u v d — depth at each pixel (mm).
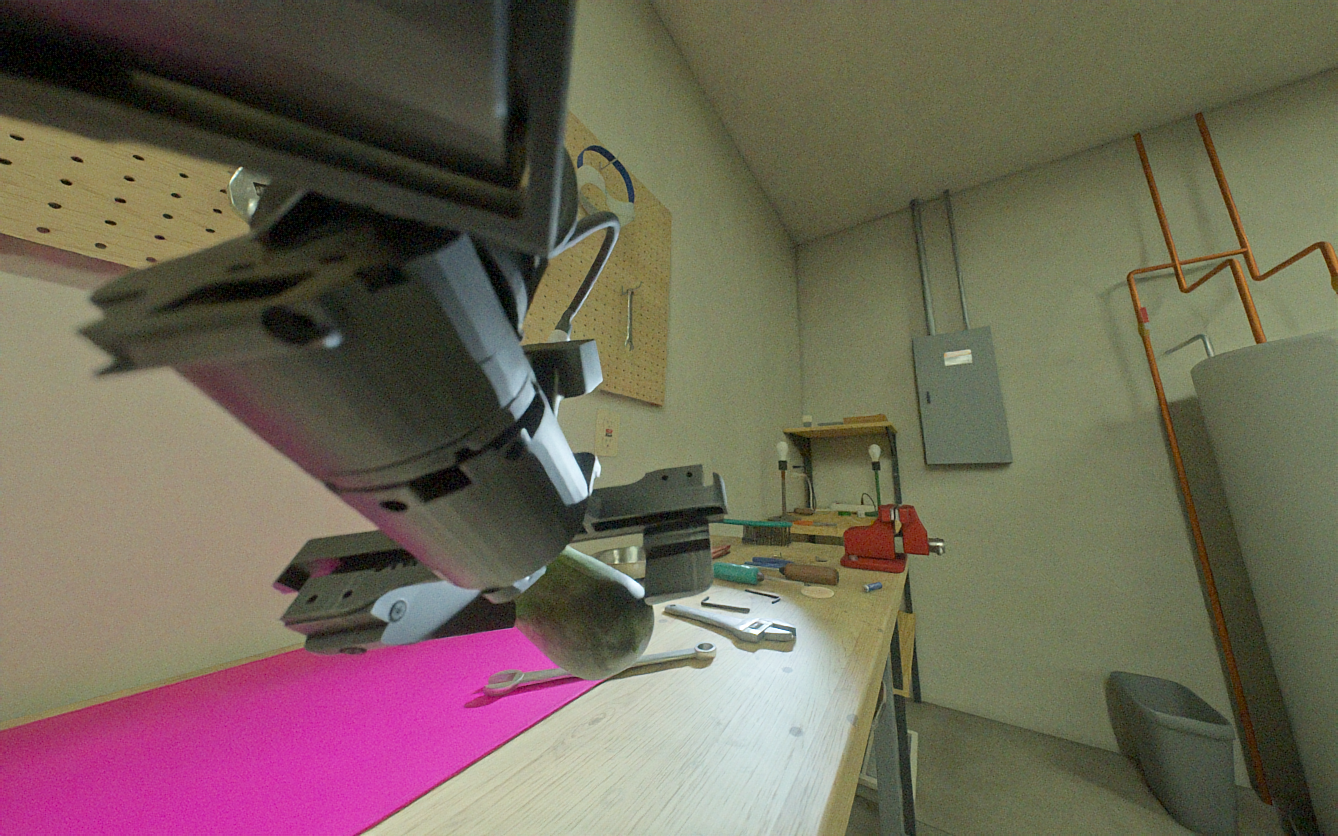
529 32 55
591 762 243
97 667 322
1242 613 1308
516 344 103
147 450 354
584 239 839
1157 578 1427
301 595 130
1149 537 1458
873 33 1328
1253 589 1148
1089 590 1515
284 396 65
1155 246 1610
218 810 206
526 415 115
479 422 89
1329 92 1432
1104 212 1723
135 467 348
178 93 58
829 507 2109
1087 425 1614
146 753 248
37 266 317
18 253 311
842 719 285
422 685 329
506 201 77
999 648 1623
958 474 1823
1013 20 1289
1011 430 1748
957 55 1398
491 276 114
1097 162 1772
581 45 927
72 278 330
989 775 1295
